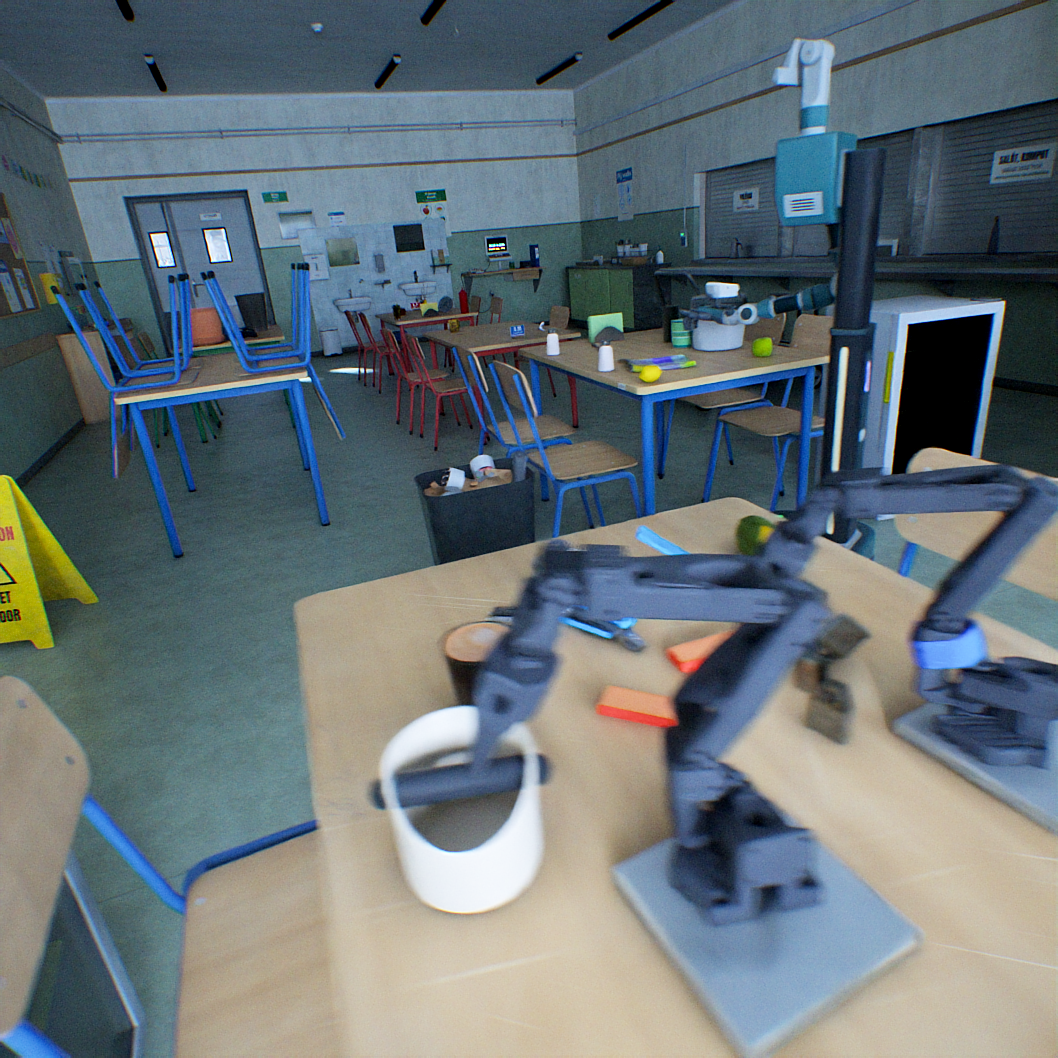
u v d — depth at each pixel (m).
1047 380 4.561
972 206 4.952
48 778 0.750
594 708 0.744
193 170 8.334
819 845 0.542
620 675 0.796
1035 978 0.450
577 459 2.587
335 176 8.914
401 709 0.771
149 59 6.439
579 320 9.801
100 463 5.011
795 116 6.071
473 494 2.248
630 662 0.818
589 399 5.612
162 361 3.858
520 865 0.528
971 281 4.901
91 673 2.350
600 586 0.430
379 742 0.722
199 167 8.347
